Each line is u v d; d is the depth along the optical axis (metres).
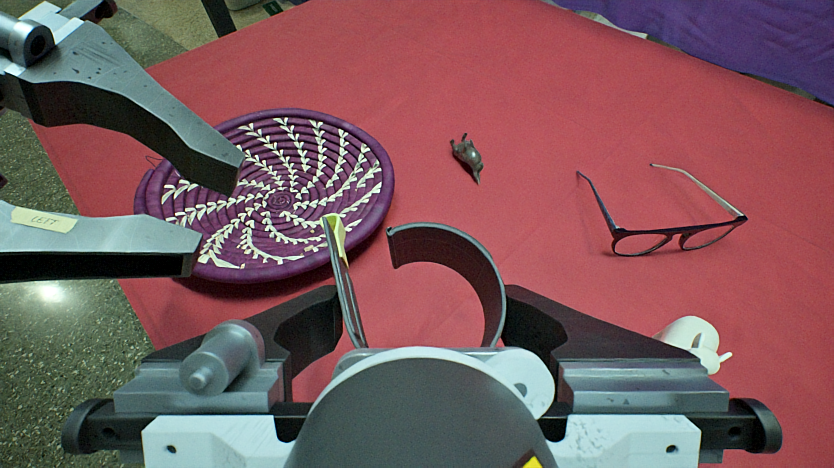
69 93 0.146
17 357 1.138
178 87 0.625
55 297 1.254
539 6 0.758
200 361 0.089
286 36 0.714
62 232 0.119
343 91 0.606
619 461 0.085
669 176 0.481
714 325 0.366
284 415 0.094
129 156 0.529
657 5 0.646
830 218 0.436
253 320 0.136
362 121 0.561
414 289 0.397
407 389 0.064
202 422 0.091
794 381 0.334
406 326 0.373
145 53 2.153
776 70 0.584
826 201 0.451
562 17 0.729
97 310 1.222
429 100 0.587
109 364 1.118
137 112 0.155
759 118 0.542
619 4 0.683
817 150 0.501
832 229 0.427
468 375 0.071
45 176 1.590
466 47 0.675
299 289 0.400
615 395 0.094
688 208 0.450
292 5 2.458
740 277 0.395
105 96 0.150
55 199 1.511
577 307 0.380
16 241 0.112
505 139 0.530
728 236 0.425
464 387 0.067
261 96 0.604
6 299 1.254
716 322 0.368
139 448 0.094
